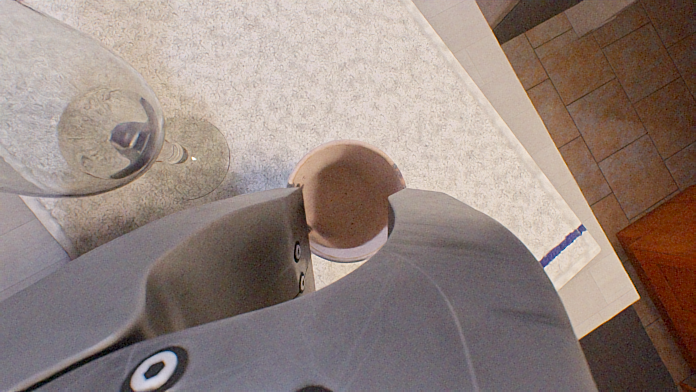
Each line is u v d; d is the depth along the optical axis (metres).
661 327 1.241
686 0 1.324
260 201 0.072
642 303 1.239
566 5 1.099
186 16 0.217
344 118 0.225
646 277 1.208
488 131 0.234
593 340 1.204
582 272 0.241
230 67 0.219
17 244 0.205
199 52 0.217
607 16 1.134
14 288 0.203
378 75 0.229
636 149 1.269
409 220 0.052
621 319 1.219
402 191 0.085
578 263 0.236
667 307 1.110
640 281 1.243
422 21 0.234
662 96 1.292
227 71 0.218
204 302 0.053
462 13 0.242
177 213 0.063
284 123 0.221
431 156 0.229
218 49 0.218
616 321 1.217
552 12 1.086
